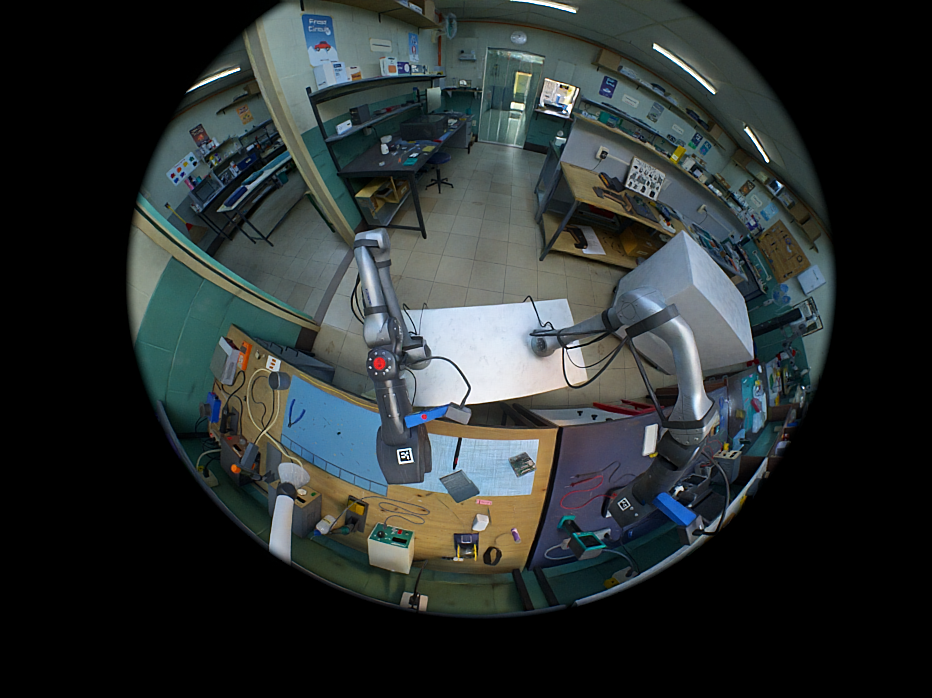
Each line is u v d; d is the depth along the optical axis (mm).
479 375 578
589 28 706
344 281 1424
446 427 433
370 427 396
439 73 1485
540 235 1897
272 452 234
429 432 419
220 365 279
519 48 1438
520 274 1617
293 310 991
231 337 403
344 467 301
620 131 931
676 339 168
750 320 1325
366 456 341
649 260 1164
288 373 420
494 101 5963
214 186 954
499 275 1593
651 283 990
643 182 1160
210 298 320
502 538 216
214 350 312
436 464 364
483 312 696
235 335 416
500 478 352
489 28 1154
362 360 1123
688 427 108
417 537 196
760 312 1123
